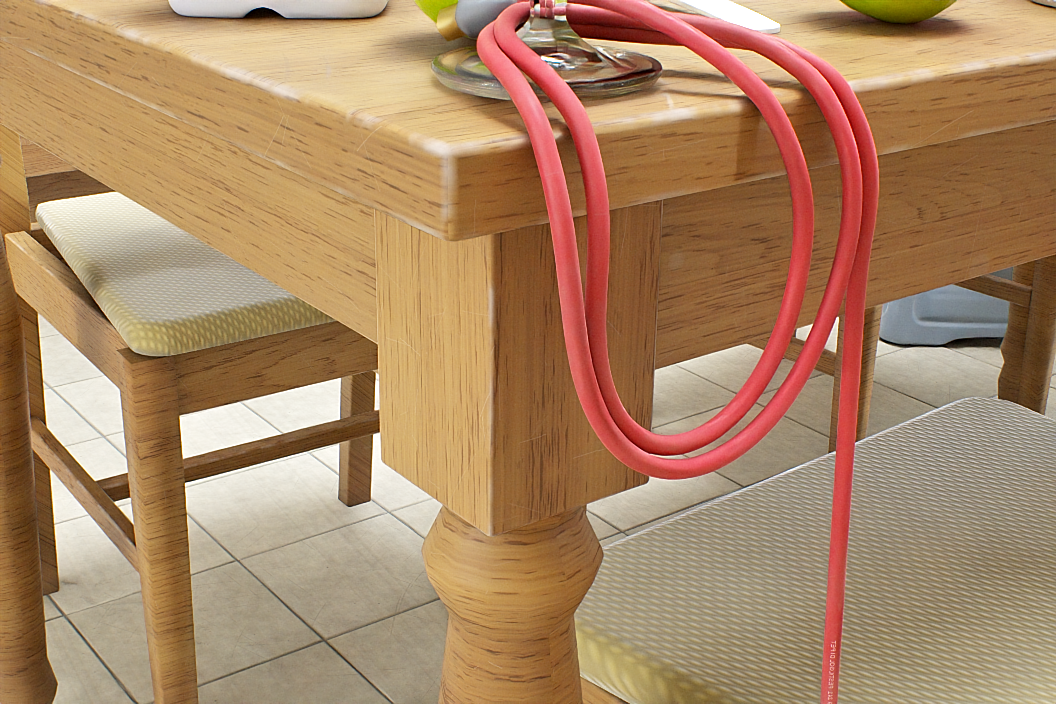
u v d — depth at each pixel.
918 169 0.615
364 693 1.450
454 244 0.493
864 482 0.876
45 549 1.585
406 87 0.464
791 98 0.467
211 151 0.666
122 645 1.522
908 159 0.609
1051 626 0.731
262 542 1.726
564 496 0.531
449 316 0.506
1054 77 0.547
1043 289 1.905
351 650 1.519
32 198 2.720
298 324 1.169
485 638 0.566
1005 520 0.834
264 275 0.648
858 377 0.506
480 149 0.400
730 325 0.575
